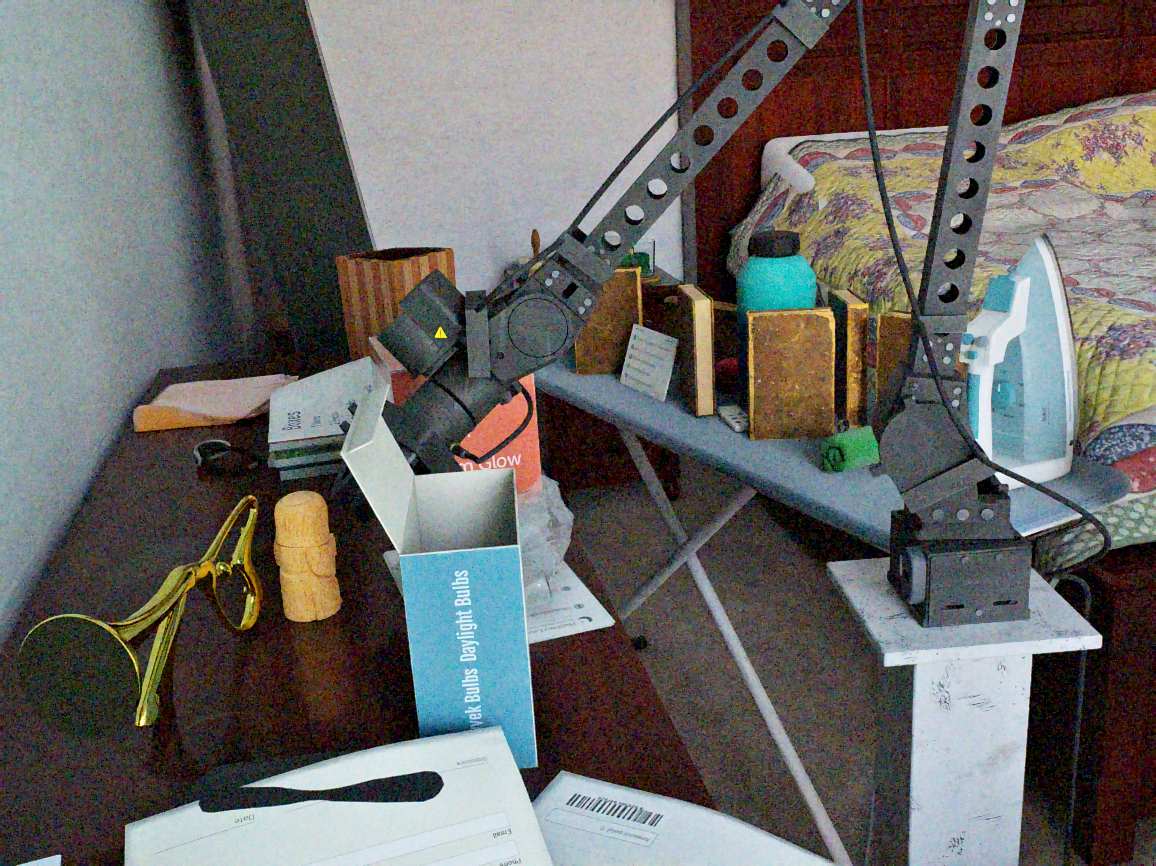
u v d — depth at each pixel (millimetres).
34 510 1129
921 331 912
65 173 1414
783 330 1580
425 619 692
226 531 883
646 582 2152
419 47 3493
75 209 1443
